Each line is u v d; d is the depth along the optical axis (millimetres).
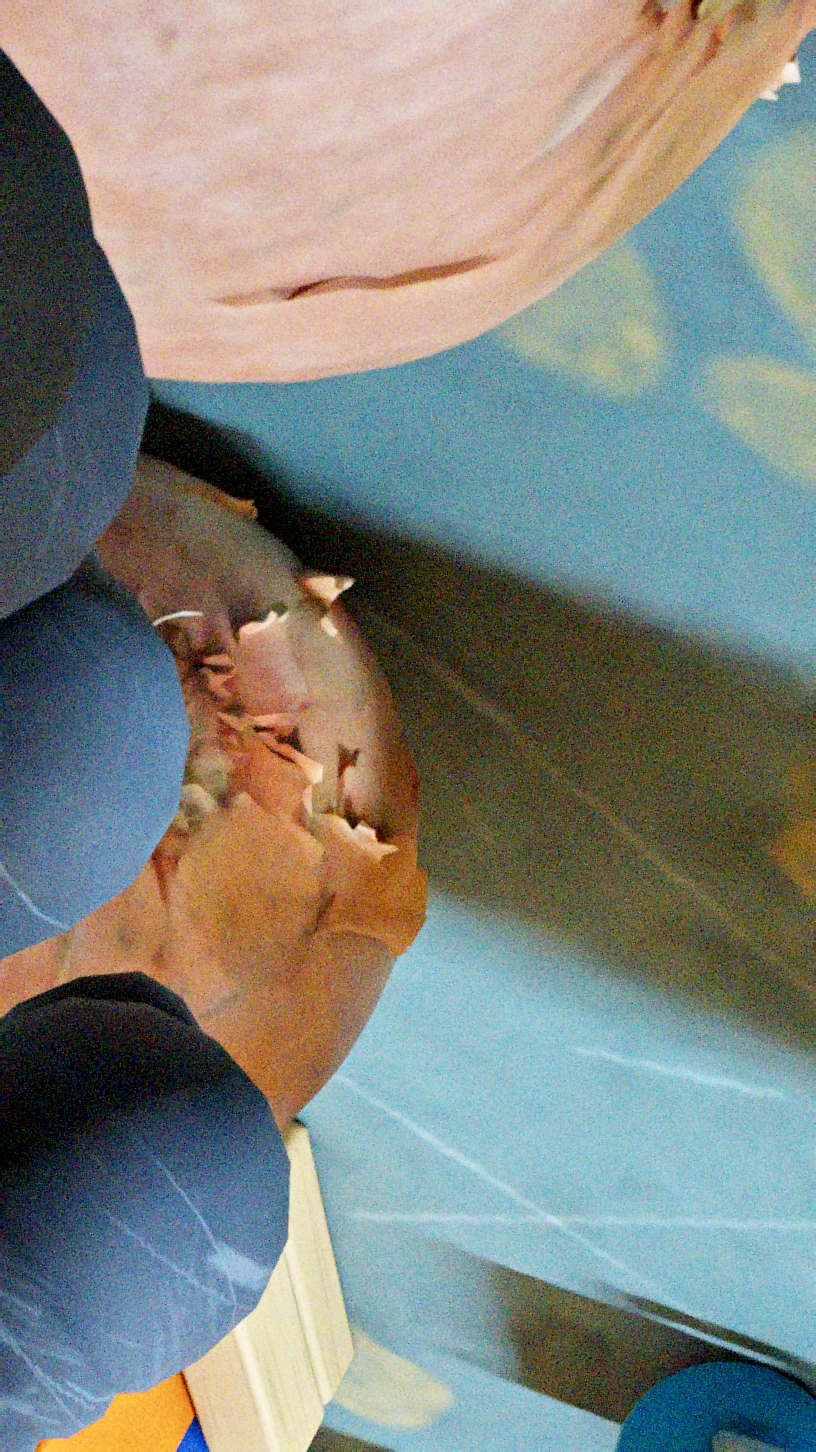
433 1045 405
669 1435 442
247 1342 456
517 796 342
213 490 302
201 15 152
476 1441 529
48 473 85
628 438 280
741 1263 420
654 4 161
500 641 317
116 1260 110
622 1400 483
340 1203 465
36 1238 109
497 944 373
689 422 275
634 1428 444
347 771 292
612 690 316
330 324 171
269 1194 113
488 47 157
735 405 270
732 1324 439
